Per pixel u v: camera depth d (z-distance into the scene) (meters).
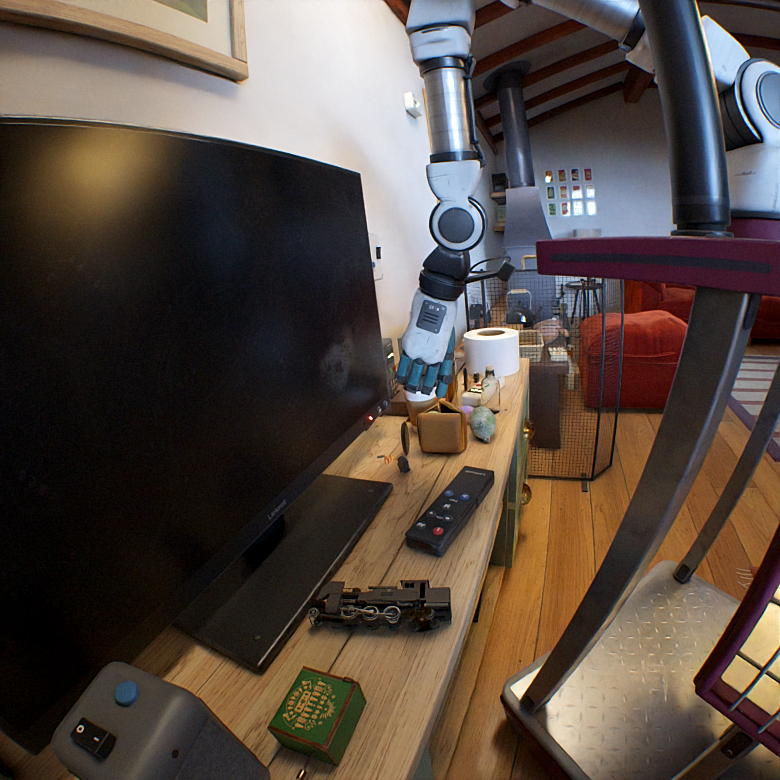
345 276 0.592
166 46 0.371
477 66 2.047
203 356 0.346
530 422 0.992
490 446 0.675
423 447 0.674
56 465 0.211
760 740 0.146
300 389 0.494
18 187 0.166
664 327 1.646
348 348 0.605
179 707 0.143
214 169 0.333
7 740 0.170
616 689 0.494
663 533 0.268
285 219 0.448
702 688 0.207
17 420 0.185
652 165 3.294
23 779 0.141
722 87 0.271
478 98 2.629
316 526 0.497
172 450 0.312
